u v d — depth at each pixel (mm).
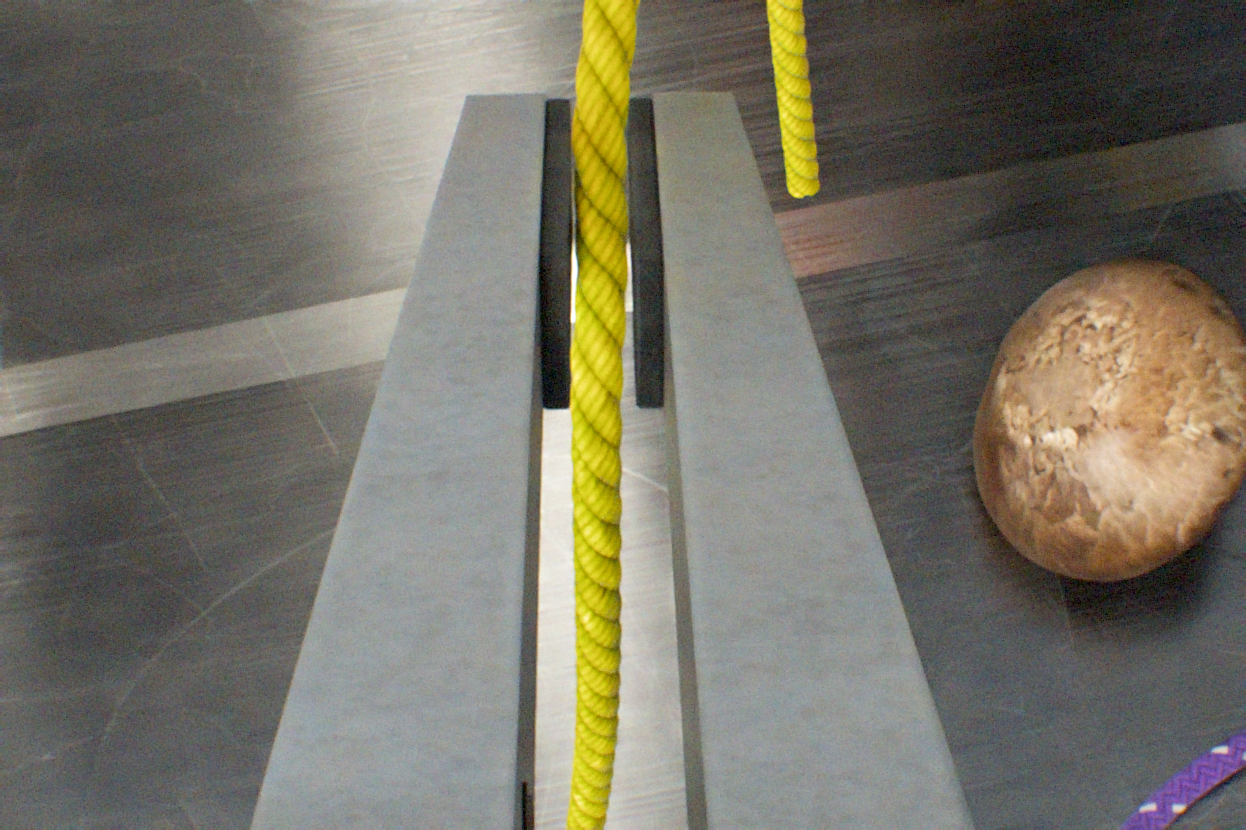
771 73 379
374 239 399
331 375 416
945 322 411
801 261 417
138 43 344
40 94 350
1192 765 366
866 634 123
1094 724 375
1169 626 382
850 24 371
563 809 376
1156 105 405
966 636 384
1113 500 362
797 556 131
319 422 412
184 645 395
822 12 367
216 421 414
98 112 356
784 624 124
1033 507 370
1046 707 377
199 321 411
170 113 360
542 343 174
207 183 377
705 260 168
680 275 165
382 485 138
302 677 119
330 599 126
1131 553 365
